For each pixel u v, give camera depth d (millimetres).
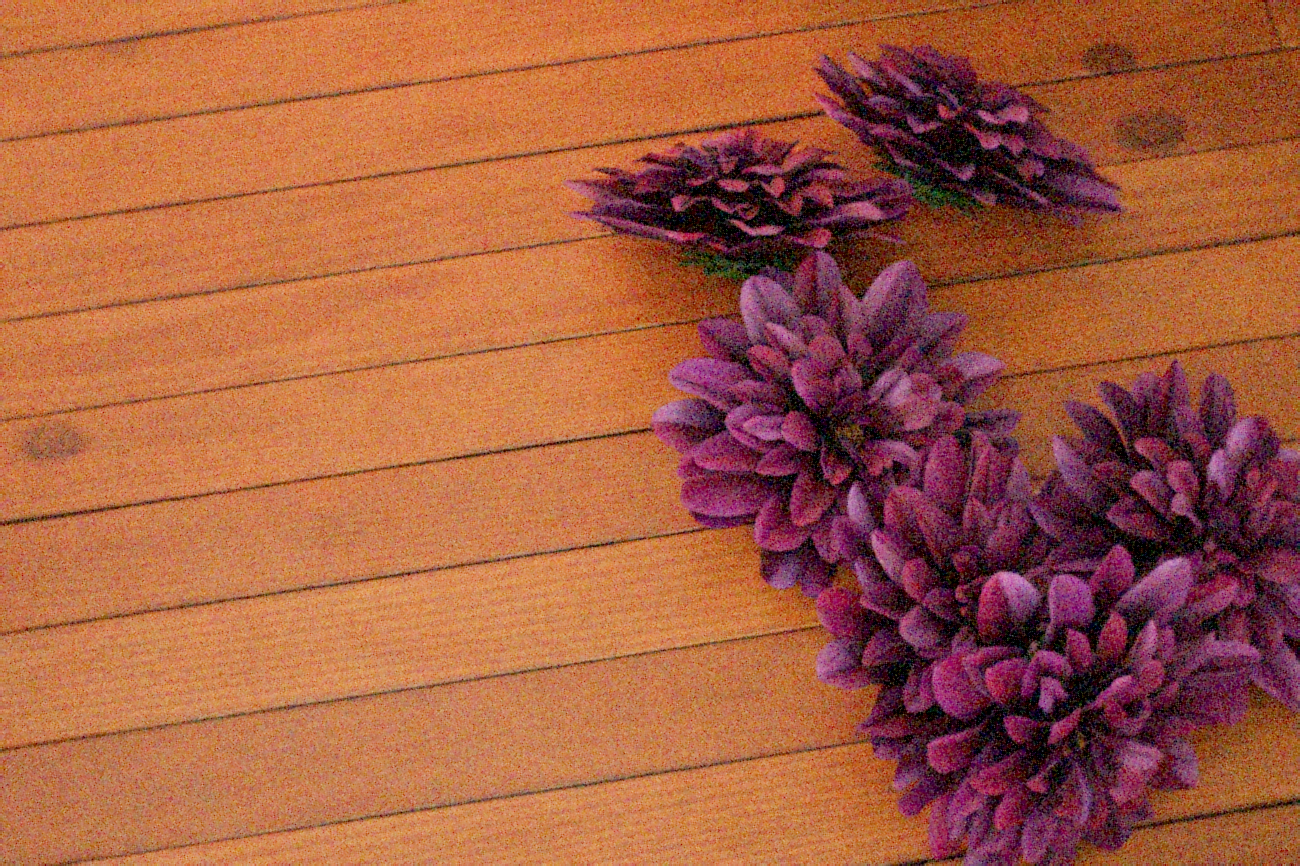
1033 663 810
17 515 987
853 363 951
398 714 931
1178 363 939
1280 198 1053
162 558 974
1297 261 1034
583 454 994
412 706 933
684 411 947
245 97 1106
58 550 977
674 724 925
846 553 896
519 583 961
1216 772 906
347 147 1088
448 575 964
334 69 1114
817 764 914
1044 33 1110
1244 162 1065
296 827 908
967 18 1117
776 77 1102
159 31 1130
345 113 1099
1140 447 907
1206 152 1069
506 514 979
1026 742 826
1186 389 936
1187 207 1052
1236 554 916
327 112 1100
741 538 969
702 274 1042
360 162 1083
